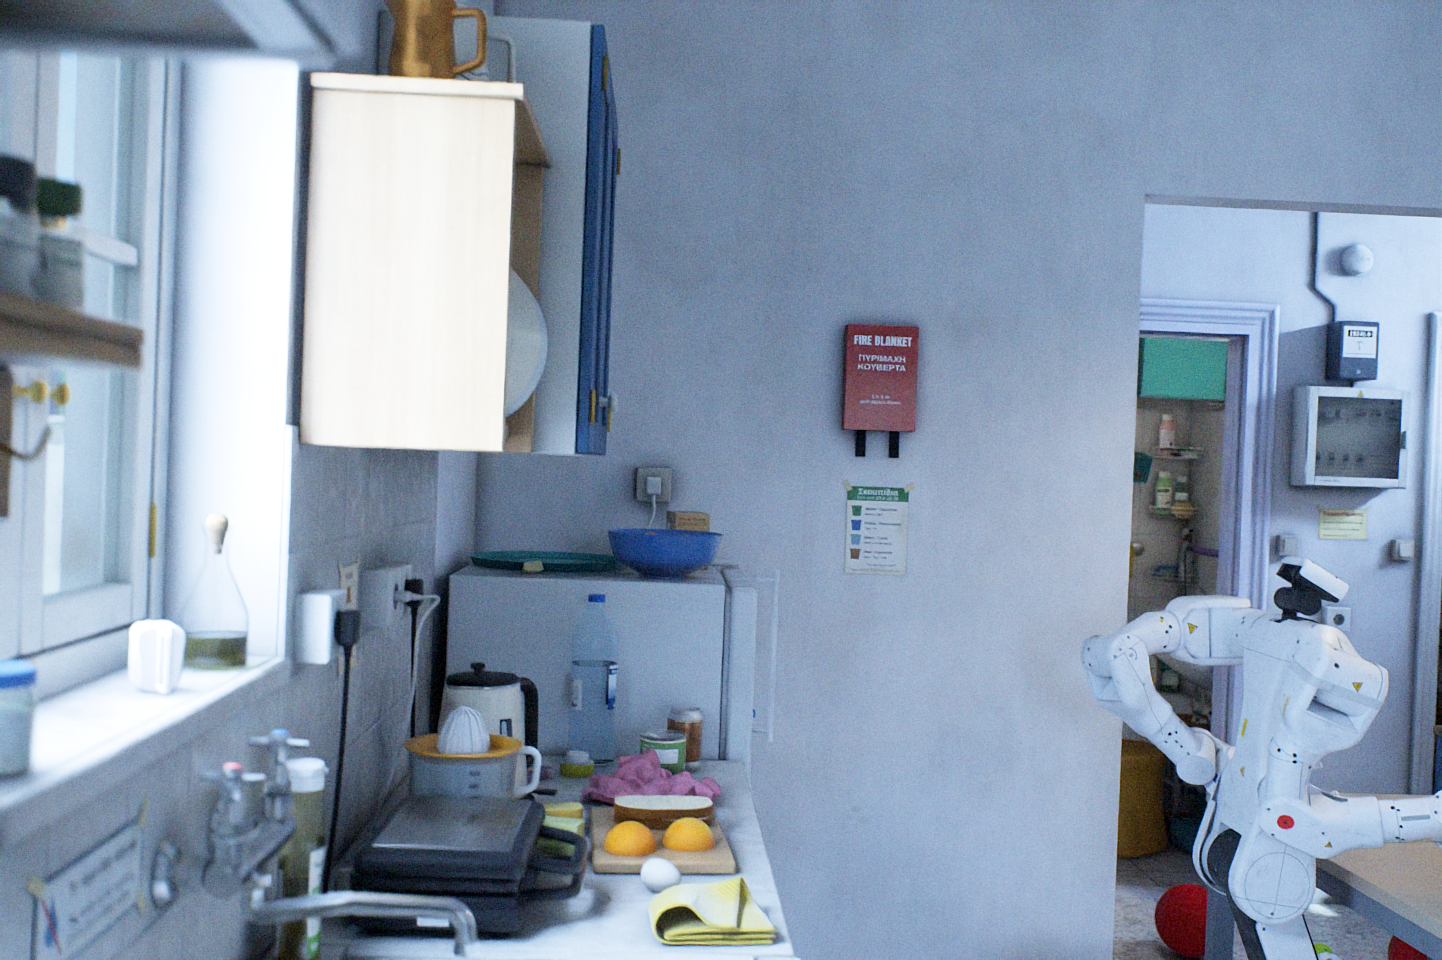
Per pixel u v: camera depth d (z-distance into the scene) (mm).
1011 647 3339
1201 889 4219
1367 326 4710
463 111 1634
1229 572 4809
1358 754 4832
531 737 2314
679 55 3287
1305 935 2663
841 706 3324
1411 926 2493
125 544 1510
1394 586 4829
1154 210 4775
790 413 3309
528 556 3157
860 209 3310
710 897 1732
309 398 1632
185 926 1299
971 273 3323
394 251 1633
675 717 2560
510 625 2671
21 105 1212
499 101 1636
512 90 1627
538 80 2026
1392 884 2608
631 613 2680
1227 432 4873
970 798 3340
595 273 2043
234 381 1598
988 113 3319
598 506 3293
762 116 3297
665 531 2950
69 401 1273
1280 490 4807
